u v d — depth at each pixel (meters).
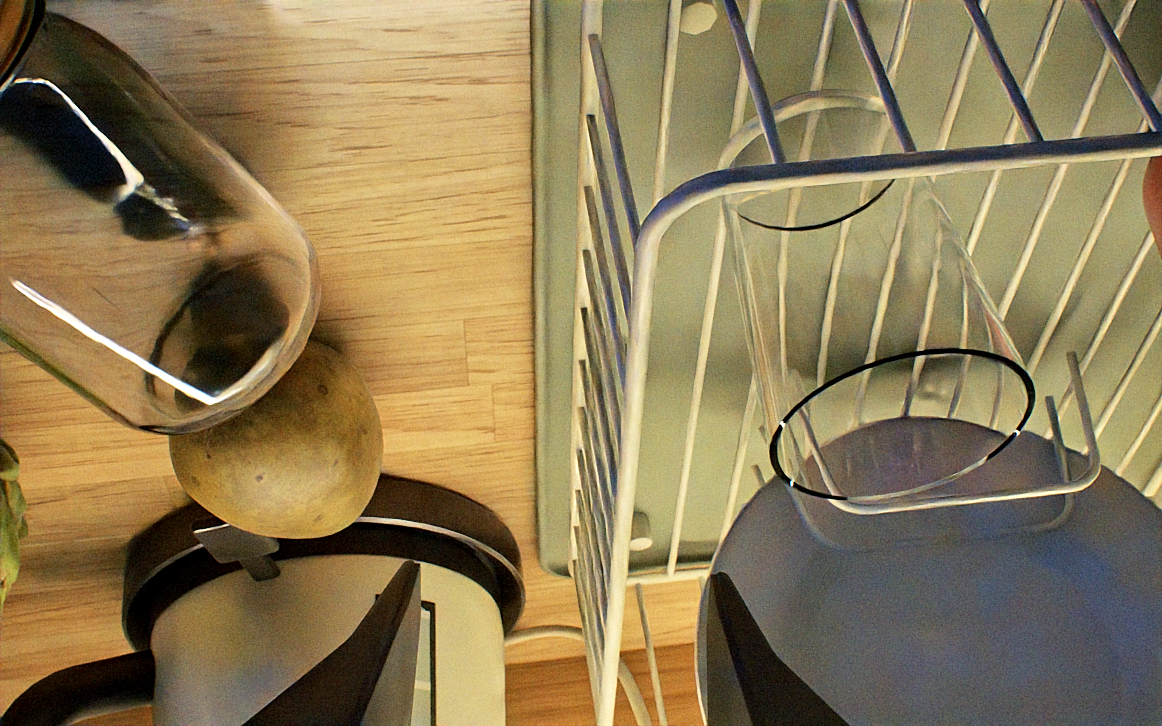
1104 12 0.428
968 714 0.522
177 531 0.582
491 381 0.546
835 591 0.544
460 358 0.531
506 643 0.721
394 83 0.418
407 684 0.226
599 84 0.372
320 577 0.565
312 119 0.425
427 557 0.589
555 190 0.459
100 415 0.529
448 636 0.577
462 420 0.565
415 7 0.397
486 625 0.603
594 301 0.443
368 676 0.200
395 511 0.579
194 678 0.559
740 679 0.204
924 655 0.533
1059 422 0.622
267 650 0.550
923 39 0.427
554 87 0.423
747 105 0.440
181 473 0.469
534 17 0.395
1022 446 0.565
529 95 0.429
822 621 0.537
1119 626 0.538
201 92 0.411
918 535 0.556
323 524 0.482
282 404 0.454
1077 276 0.507
